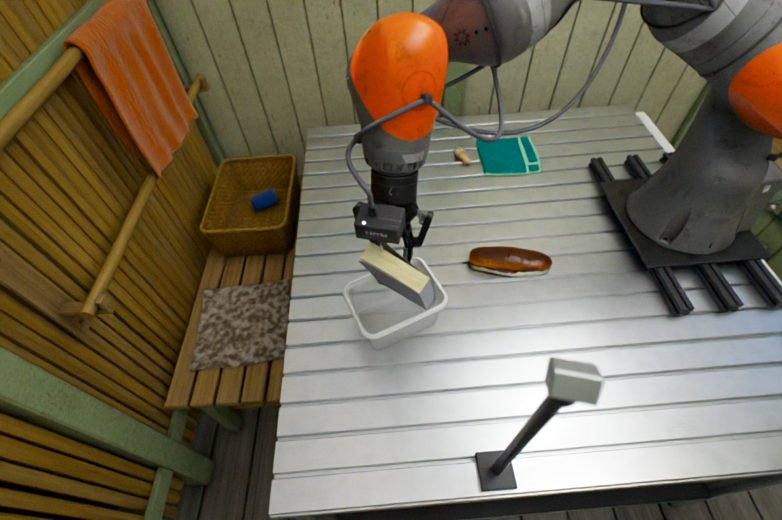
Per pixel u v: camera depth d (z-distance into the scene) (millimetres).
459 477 692
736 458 694
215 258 1367
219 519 1278
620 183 1073
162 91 1032
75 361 845
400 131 546
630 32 1327
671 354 814
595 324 861
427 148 593
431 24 498
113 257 833
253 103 1452
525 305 896
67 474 815
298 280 961
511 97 1489
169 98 1053
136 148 972
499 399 771
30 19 788
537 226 1038
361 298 872
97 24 821
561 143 1253
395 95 512
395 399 778
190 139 1415
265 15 1227
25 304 756
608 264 956
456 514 1071
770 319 853
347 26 1265
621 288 914
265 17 1232
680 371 802
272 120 1510
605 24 1302
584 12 1270
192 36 1263
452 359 828
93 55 790
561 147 1232
